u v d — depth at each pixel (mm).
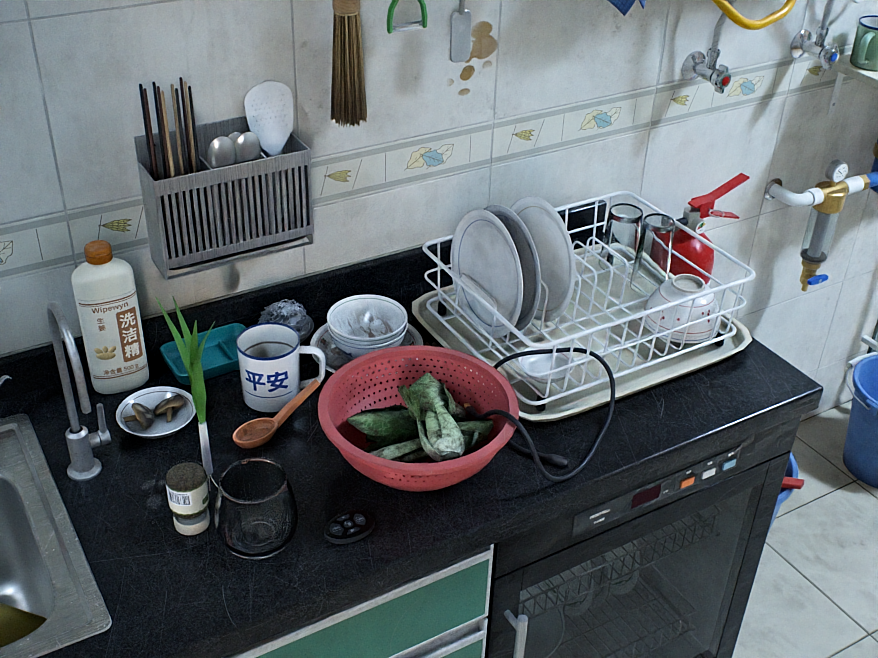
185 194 1371
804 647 2061
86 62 1290
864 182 2123
